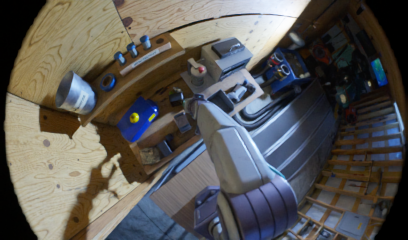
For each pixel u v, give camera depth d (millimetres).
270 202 63
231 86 684
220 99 658
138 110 484
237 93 635
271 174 83
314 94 1551
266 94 1797
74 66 166
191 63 526
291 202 59
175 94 543
